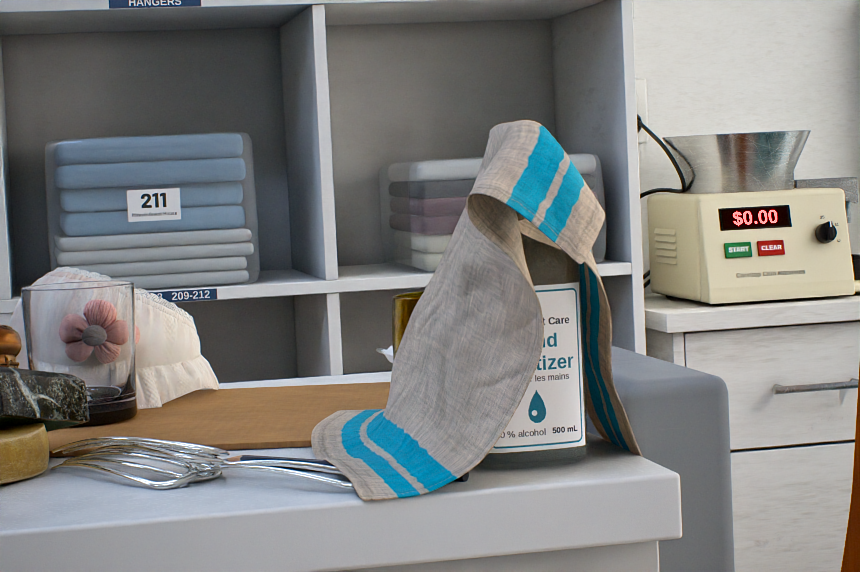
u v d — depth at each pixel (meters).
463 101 2.976
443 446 1.003
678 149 2.850
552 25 2.991
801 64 3.118
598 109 2.768
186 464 1.035
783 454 2.727
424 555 0.959
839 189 2.796
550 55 3.003
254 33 2.896
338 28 2.924
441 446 1.004
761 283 2.742
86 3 2.464
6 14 2.473
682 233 2.810
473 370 1.003
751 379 2.709
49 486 1.041
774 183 2.819
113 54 2.850
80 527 0.920
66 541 0.919
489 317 1.002
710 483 1.177
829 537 2.751
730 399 2.704
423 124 2.963
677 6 3.063
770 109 3.110
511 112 2.994
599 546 1.010
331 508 0.947
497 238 0.960
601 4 2.721
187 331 1.396
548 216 0.952
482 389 0.993
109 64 2.849
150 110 2.867
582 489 0.976
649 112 3.063
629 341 2.685
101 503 0.978
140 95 2.863
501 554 0.969
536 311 0.972
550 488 0.973
